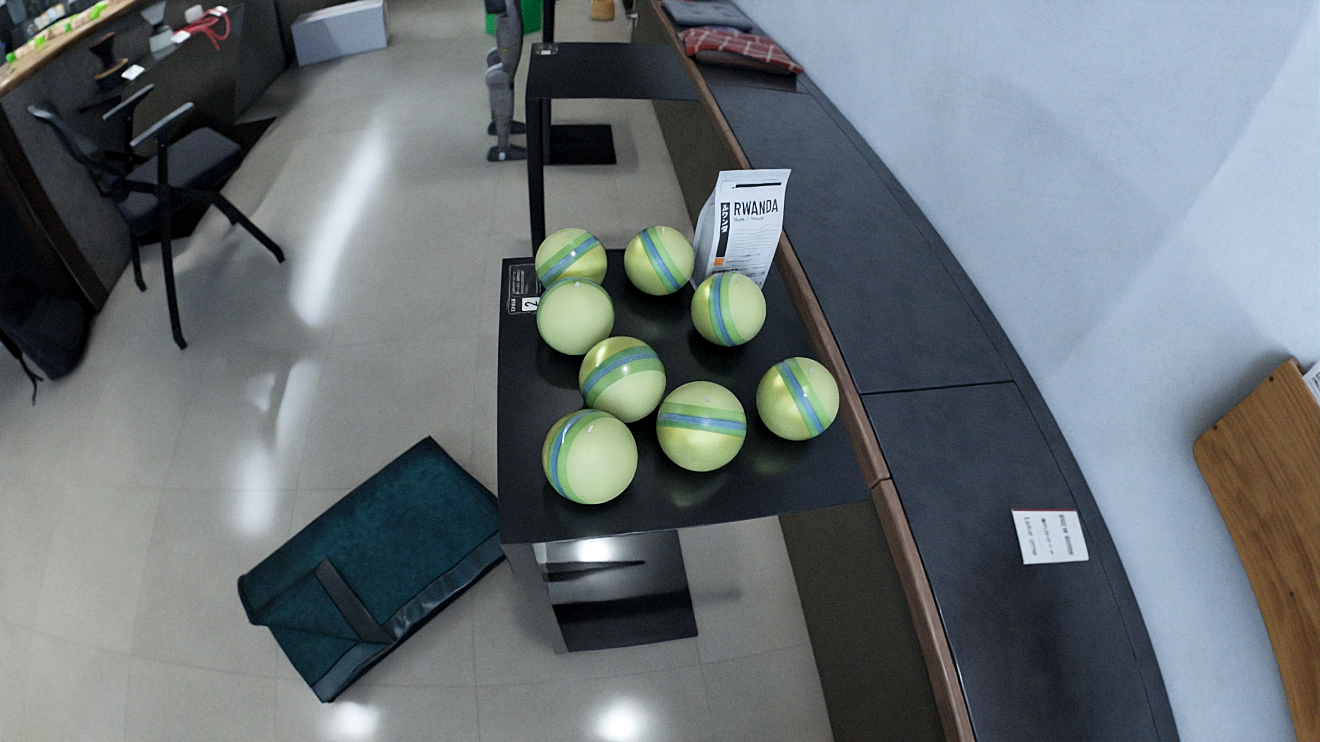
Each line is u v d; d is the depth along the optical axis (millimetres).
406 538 986
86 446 995
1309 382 379
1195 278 578
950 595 676
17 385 1025
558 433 416
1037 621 654
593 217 1822
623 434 426
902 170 1363
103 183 938
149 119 1276
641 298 615
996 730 551
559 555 1099
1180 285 608
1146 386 693
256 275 1483
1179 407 624
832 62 1636
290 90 2389
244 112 2217
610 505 459
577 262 544
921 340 988
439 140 2069
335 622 847
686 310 613
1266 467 425
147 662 739
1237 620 467
